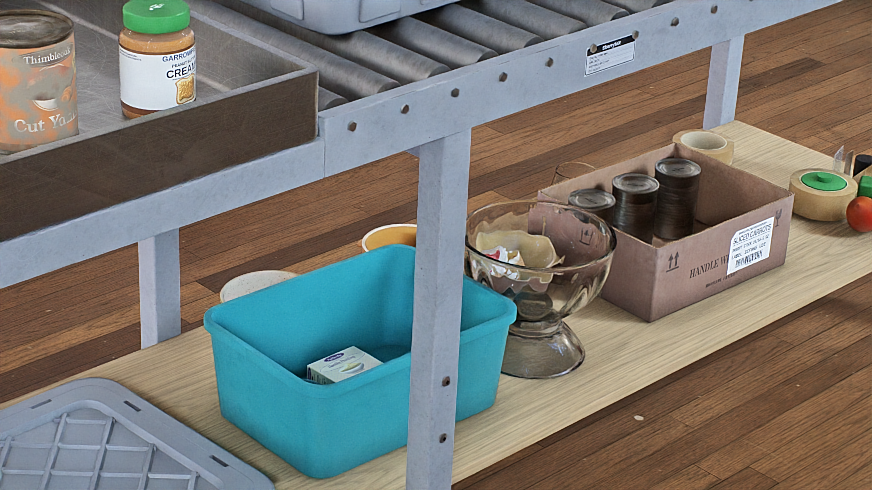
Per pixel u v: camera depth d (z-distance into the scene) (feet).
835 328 10.673
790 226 10.186
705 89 13.878
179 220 6.093
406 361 7.763
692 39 7.736
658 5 7.623
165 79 6.290
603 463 9.317
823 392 10.029
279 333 8.357
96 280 10.792
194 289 10.748
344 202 11.870
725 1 7.805
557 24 7.324
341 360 8.500
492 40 7.218
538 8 7.437
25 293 10.616
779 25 15.211
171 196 6.031
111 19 7.092
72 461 7.708
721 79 11.323
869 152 12.962
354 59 7.050
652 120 13.300
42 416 7.958
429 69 6.820
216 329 7.909
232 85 6.645
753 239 9.469
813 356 10.373
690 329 9.102
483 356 8.149
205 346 8.747
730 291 9.475
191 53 6.333
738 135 11.286
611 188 9.876
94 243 5.875
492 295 8.301
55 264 5.795
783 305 9.366
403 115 6.667
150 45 6.233
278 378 7.646
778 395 9.980
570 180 9.619
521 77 7.051
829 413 9.838
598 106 13.488
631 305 9.187
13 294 10.599
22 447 7.783
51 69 6.011
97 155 5.759
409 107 6.674
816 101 13.765
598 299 9.336
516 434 8.186
